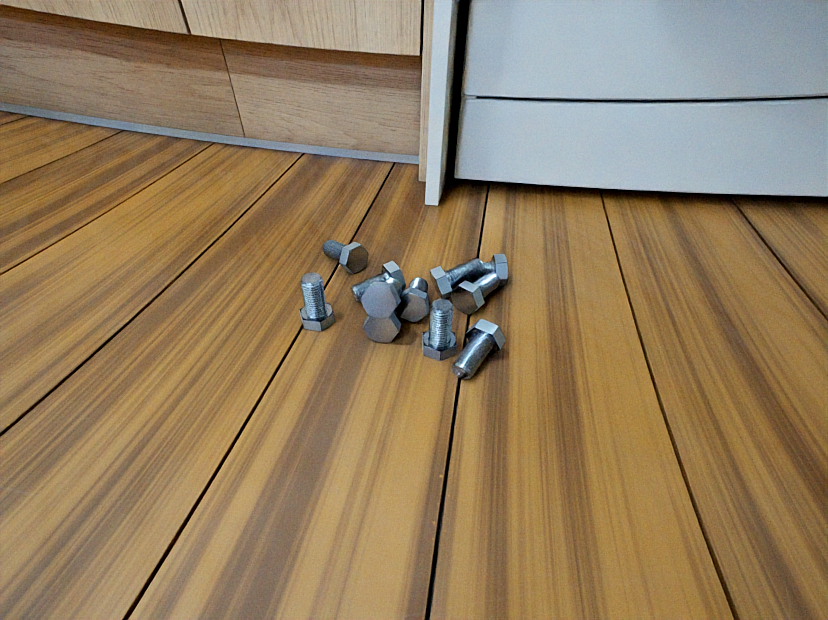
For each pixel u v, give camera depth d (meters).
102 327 0.409
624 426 0.332
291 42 0.575
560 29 0.498
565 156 0.578
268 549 0.266
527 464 0.307
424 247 0.518
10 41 0.728
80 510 0.286
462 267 0.433
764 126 0.526
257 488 0.293
